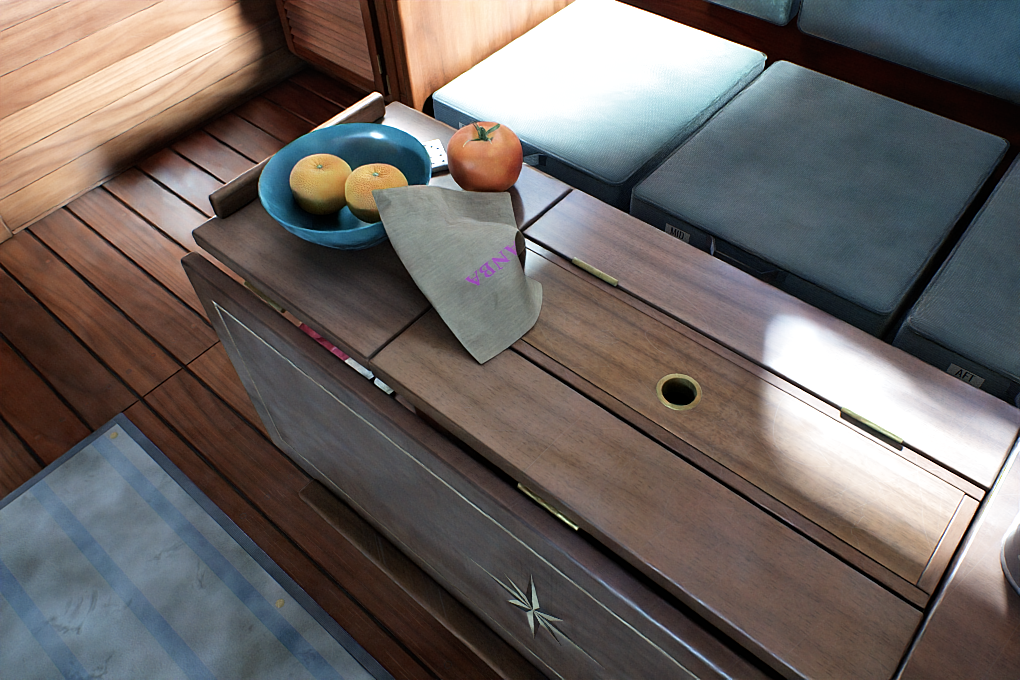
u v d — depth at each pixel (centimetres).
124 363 167.0
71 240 193.6
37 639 128.6
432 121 92.9
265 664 124.6
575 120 143.3
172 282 182.4
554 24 165.6
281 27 226.8
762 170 132.1
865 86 156.1
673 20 176.5
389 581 133.1
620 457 62.2
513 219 79.9
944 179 127.8
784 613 53.6
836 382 66.0
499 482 63.7
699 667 55.3
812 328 69.9
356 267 77.4
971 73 136.7
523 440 63.6
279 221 73.1
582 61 156.3
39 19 176.2
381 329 72.0
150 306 177.7
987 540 56.4
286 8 215.6
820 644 52.2
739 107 143.5
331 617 129.5
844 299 113.9
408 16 138.2
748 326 70.4
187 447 152.5
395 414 68.5
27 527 142.1
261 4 218.1
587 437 63.5
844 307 114.6
